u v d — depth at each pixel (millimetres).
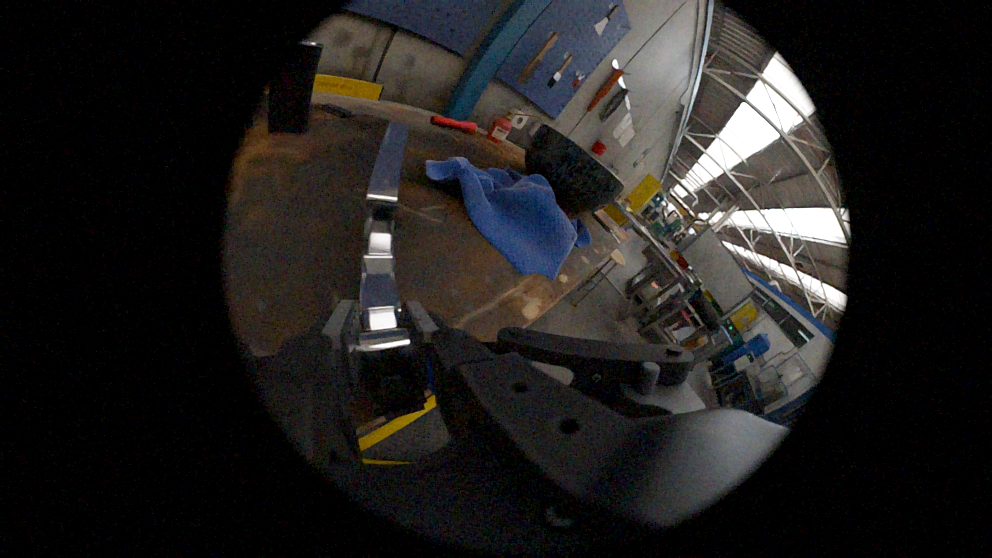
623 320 1895
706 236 1865
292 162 87
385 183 93
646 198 4207
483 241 202
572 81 731
